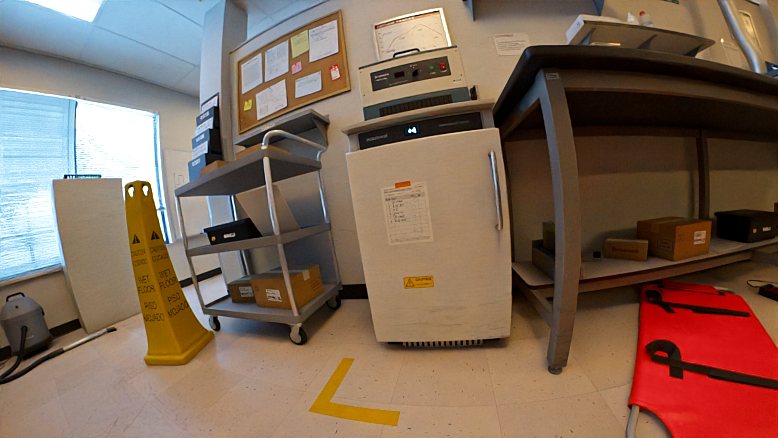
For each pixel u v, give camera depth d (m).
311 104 1.282
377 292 0.788
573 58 0.356
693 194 0.795
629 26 0.577
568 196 0.459
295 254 1.508
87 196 1.062
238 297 1.172
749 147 0.552
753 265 0.515
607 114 0.683
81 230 1.018
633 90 0.370
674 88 0.317
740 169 0.618
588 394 0.435
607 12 0.726
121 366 0.696
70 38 0.640
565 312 0.508
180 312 0.889
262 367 0.794
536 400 0.481
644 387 0.355
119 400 0.487
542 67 0.413
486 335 0.725
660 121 0.665
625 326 0.625
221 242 1.050
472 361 0.709
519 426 0.422
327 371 0.761
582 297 0.925
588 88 0.406
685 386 0.287
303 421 0.532
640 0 0.620
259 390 0.659
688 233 0.573
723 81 0.236
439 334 0.764
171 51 1.483
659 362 0.392
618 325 0.646
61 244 0.856
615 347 0.552
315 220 1.421
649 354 0.440
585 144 0.964
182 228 1.006
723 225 0.615
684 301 0.568
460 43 1.014
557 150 0.447
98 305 1.100
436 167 0.664
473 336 0.736
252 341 1.006
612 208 0.984
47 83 0.676
